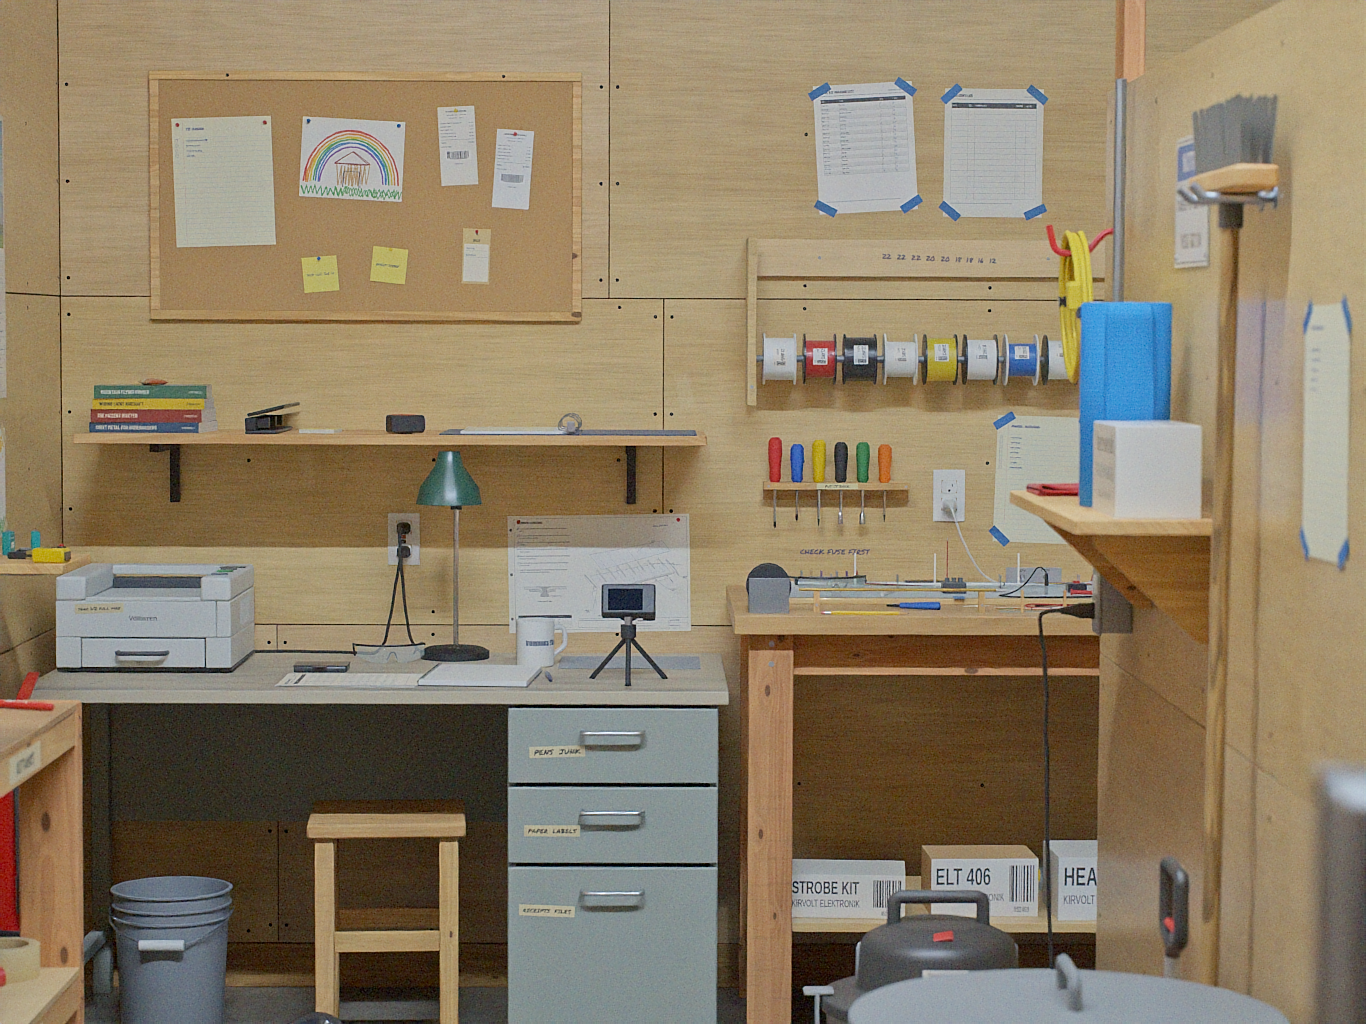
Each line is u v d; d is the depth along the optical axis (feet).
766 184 21.251
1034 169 21.263
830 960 21.616
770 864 19.379
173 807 21.333
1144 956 14.573
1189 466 12.465
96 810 21.256
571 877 19.264
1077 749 21.537
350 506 21.371
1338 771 3.373
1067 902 19.705
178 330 21.276
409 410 21.331
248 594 20.865
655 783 21.258
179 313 21.212
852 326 21.323
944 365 20.891
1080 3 21.194
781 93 21.211
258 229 21.191
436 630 21.430
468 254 21.213
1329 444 10.595
